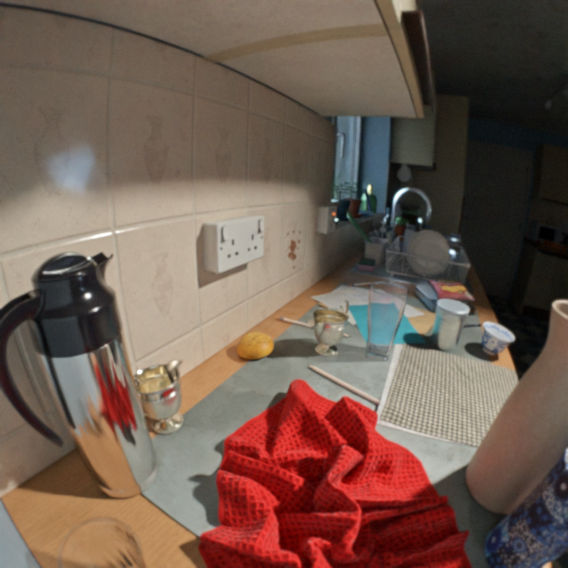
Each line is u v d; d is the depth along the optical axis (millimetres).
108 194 323
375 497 276
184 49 355
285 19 269
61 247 284
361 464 312
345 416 373
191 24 272
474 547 209
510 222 3251
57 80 219
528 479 210
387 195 2013
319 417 375
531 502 172
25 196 232
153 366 407
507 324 2781
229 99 463
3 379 166
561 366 198
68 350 201
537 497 167
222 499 275
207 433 390
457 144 2104
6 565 98
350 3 222
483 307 859
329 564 200
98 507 256
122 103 300
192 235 472
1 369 164
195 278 500
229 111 472
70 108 245
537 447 204
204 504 283
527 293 2892
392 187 2174
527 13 805
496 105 2376
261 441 380
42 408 283
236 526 250
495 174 3173
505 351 598
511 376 500
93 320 212
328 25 277
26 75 187
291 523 252
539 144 2709
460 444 357
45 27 178
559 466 158
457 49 1501
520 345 2339
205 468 333
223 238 484
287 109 635
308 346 628
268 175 629
